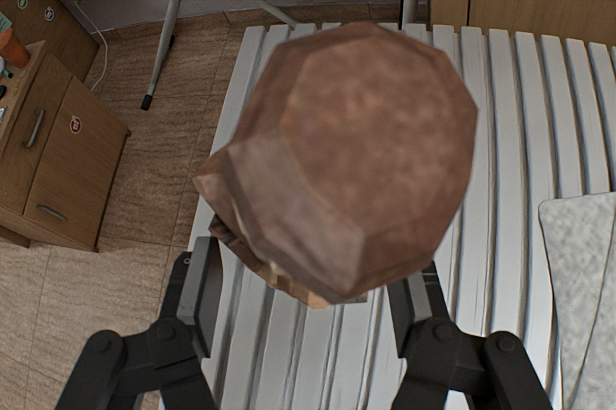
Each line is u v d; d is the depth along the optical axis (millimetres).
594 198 323
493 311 324
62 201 1092
